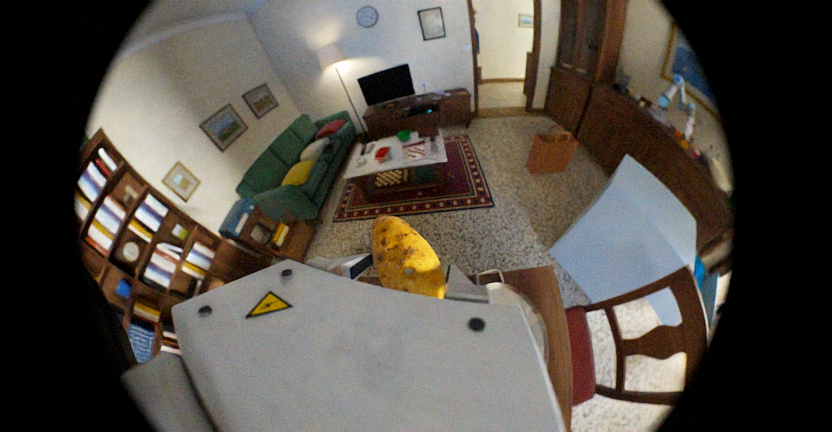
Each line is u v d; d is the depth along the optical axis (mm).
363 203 1772
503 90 2866
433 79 1977
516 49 2566
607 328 538
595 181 1154
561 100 1518
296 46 1493
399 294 69
